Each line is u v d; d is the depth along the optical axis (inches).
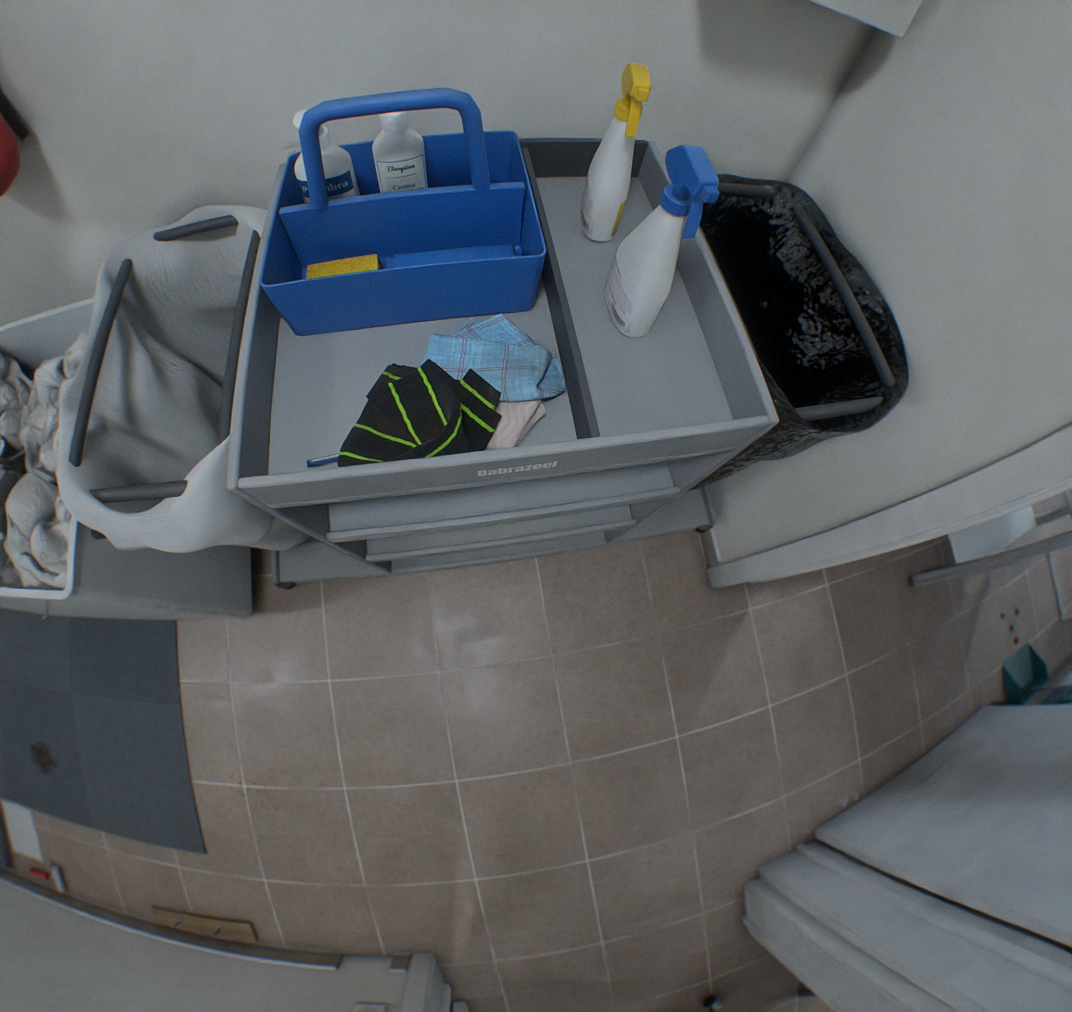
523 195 22.07
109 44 14.48
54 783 33.52
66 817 31.80
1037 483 15.88
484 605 51.90
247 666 46.04
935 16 15.22
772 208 30.59
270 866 36.17
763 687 49.75
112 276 23.06
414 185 22.49
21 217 20.82
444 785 43.23
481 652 49.73
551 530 38.37
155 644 45.01
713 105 26.50
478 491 29.15
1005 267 16.79
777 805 43.44
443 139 23.28
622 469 30.49
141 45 15.48
